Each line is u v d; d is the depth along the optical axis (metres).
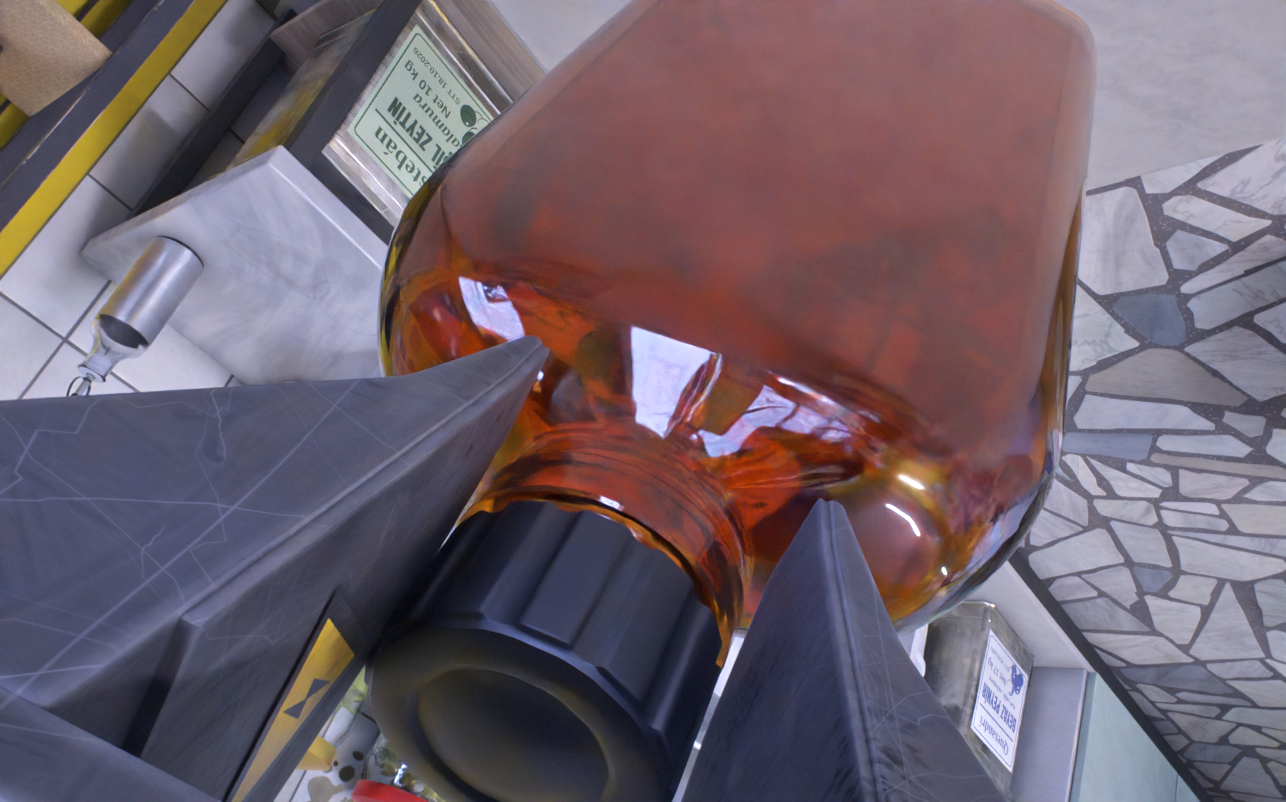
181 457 0.069
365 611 0.098
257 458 0.073
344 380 0.090
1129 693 2.607
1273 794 2.773
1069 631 2.410
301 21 1.655
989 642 2.211
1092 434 1.909
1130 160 0.349
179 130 1.638
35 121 1.440
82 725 0.053
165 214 1.357
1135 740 2.418
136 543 0.060
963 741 0.087
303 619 0.078
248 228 1.319
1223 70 0.316
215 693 0.067
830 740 0.085
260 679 0.076
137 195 1.583
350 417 0.084
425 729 0.111
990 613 2.229
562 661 0.099
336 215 1.257
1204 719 2.586
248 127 1.717
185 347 1.607
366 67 1.334
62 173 1.517
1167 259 1.560
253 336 1.532
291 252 1.329
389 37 1.363
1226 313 1.602
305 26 1.661
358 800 1.639
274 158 1.210
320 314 1.423
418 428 0.088
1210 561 2.089
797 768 0.088
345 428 0.083
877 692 0.087
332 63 1.544
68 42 1.297
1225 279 1.555
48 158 1.227
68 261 1.507
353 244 1.272
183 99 1.648
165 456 0.068
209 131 1.619
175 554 0.061
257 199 1.264
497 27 1.534
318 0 1.708
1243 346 1.642
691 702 0.107
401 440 0.085
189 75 1.659
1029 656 2.344
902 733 0.084
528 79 1.591
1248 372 1.679
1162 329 1.666
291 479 0.073
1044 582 2.344
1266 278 1.532
